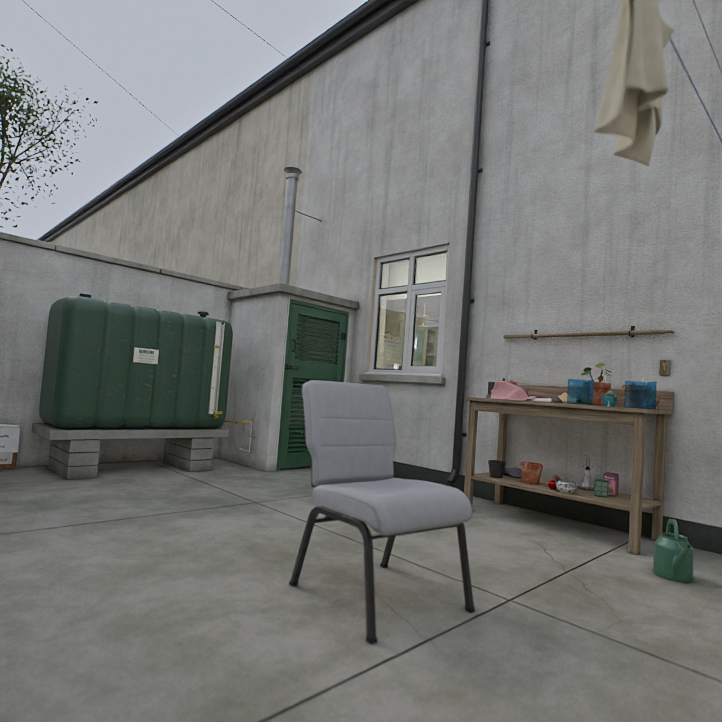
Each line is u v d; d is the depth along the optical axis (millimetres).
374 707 1316
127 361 4029
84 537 2495
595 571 2537
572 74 3969
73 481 3735
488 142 4480
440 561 2519
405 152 5204
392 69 5455
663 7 3528
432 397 4676
